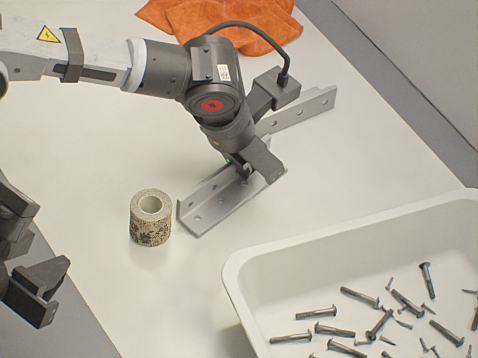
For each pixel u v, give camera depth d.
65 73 1.132
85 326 1.266
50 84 1.498
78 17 1.585
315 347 1.271
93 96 1.490
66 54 1.122
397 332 1.292
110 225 1.358
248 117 1.283
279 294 1.294
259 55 1.560
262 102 1.321
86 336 1.258
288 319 1.292
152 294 1.300
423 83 1.533
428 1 1.452
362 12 1.595
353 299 1.316
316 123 1.492
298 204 1.402
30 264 1.313
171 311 1.288
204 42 1.203
